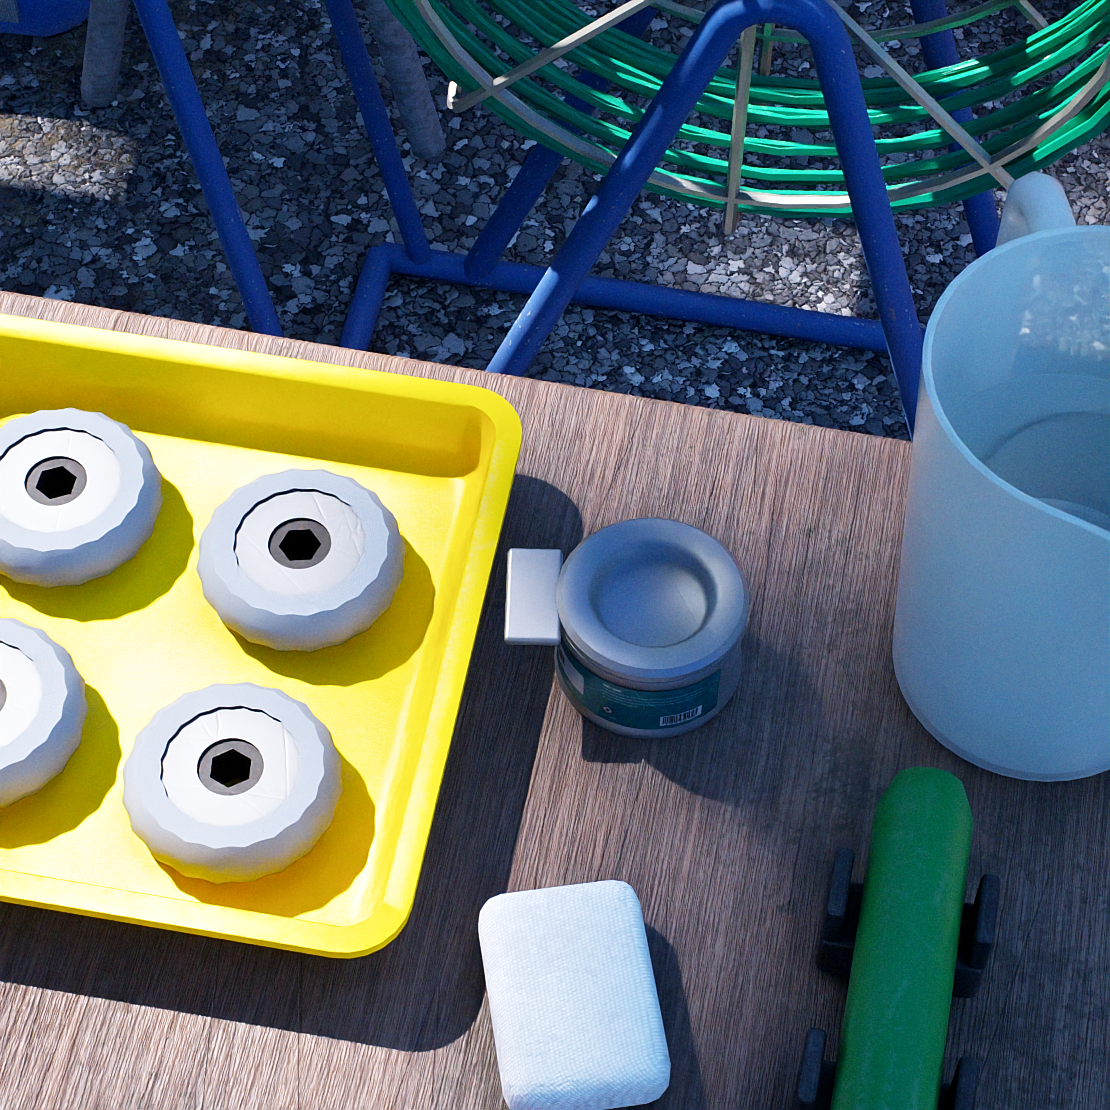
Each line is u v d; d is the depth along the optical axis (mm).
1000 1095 821
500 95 1569
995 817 875
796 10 1430
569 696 894
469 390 933
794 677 904
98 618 910
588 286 1989
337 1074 822
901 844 813
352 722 889
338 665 901
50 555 901
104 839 863
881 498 947
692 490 947
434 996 837
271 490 915
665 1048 809
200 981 839
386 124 1888
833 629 915
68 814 868
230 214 1623
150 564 923
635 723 883
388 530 907
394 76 2007
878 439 961
